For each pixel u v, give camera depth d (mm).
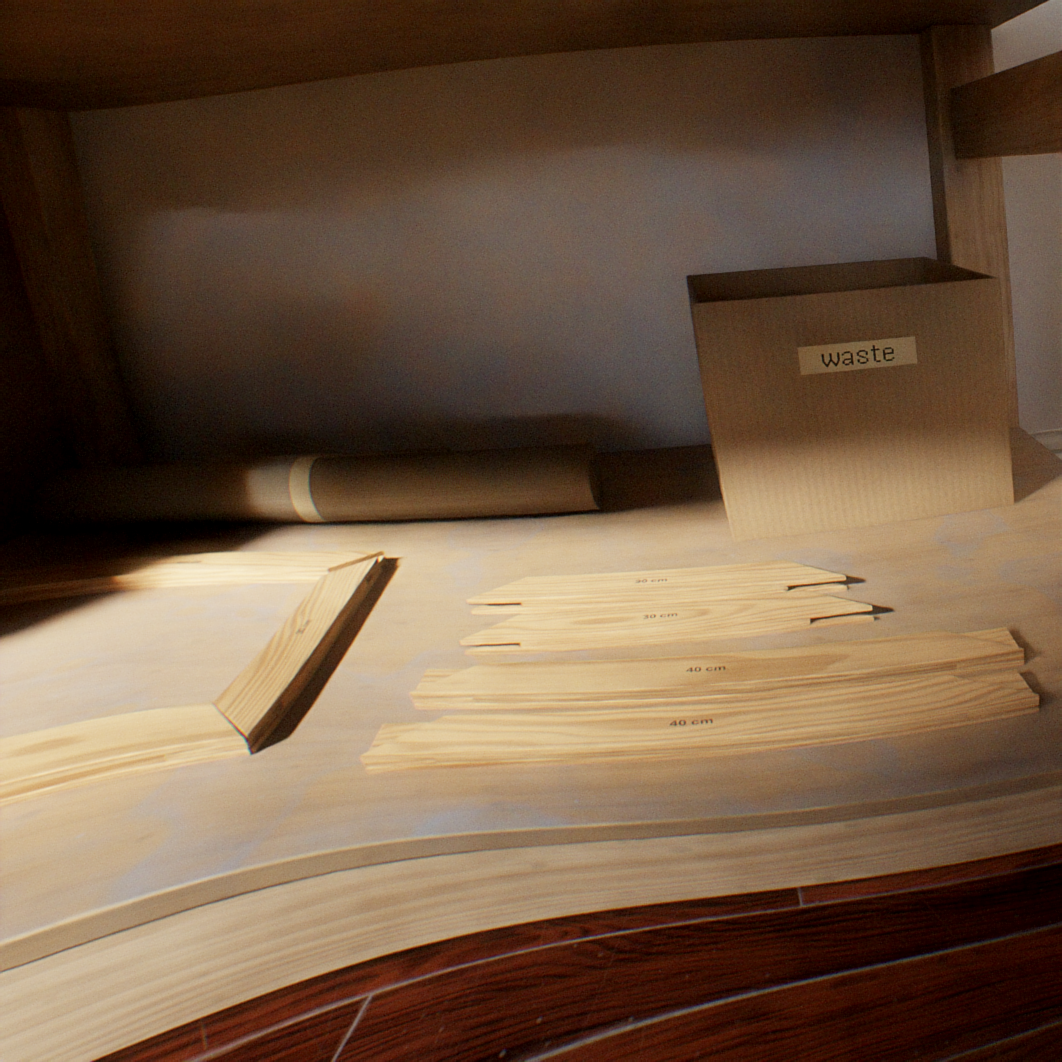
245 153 947
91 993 332
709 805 398
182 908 330
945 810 424
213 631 548
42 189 803
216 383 976
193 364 964
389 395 1042
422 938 365
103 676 486
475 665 541
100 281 915
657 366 1121
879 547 774
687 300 1118
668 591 656
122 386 904
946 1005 409
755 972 434
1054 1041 386
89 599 593
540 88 1034
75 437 846
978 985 421
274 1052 410
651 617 608
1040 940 454
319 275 998
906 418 820
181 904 329
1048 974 426
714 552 769
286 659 493
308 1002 430
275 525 781
